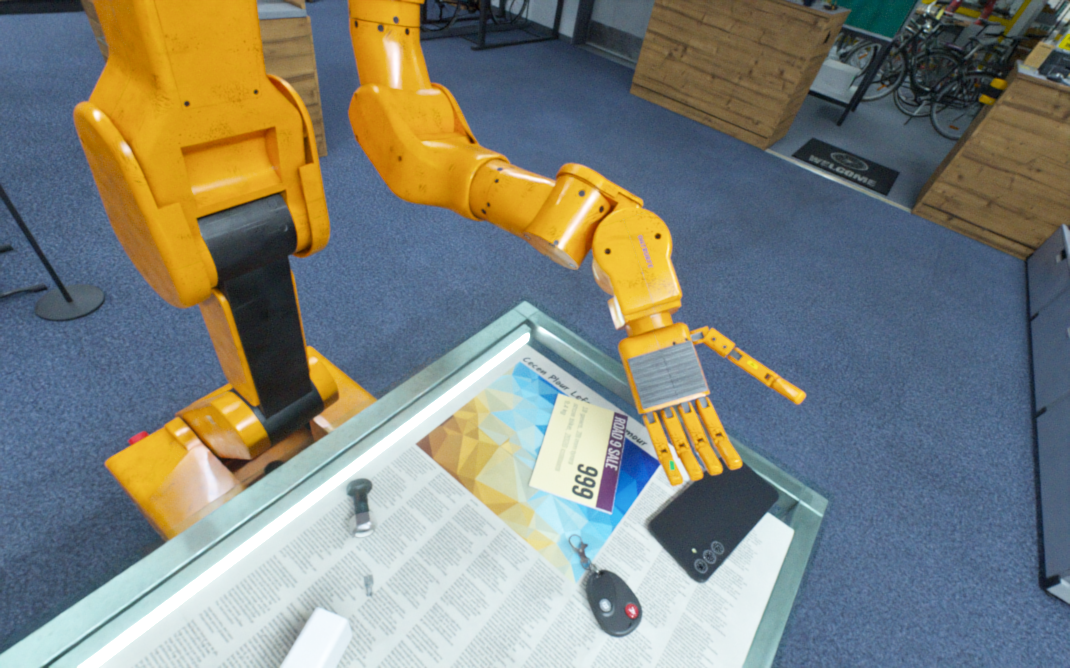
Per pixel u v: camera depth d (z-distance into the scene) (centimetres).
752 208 345.6
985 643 152.4
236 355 78.8
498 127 368.2
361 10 59.4
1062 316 265.6
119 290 192.0
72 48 336.7
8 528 128.5
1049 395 232.4
